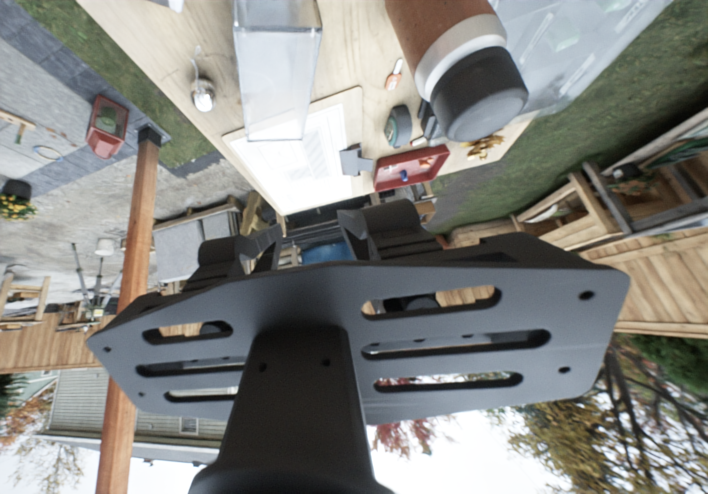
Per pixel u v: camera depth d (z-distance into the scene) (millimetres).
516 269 51
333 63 431
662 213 1930
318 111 520
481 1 237
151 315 71
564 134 2014
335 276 58
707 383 3011
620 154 2399
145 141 1486
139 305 92
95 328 7533
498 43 232
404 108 525
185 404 89
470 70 226
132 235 1283
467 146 663
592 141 2151
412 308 76
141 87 1269
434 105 264
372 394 74
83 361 7322
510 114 235
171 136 1605
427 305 75
